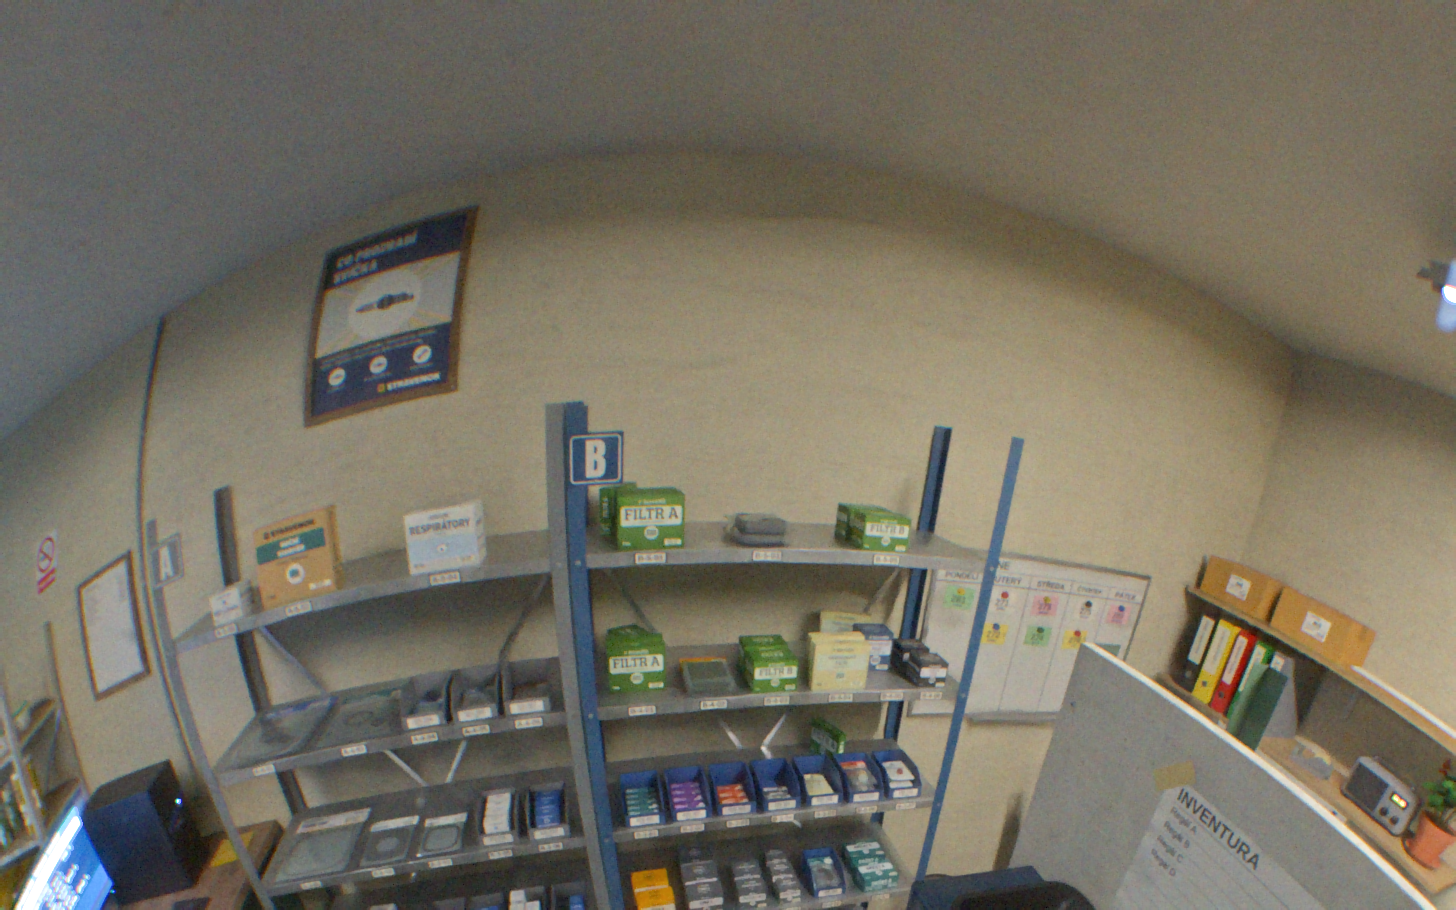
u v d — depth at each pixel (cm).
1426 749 157.8
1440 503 123.6
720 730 195.6
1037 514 176.9
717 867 211.1
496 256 79.8
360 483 106.8
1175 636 227.9
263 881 129.5
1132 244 107.2
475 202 63.3
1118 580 201.0
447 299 82.8
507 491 125.6
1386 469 137.2
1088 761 58.9
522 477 124.7
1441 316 52.2
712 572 160.5
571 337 104.3
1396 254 39.1
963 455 157.3
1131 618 214.2
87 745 97.6
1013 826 271.8
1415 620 149.2
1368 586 162.1
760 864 214.9
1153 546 196.2
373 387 90.6
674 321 110.1
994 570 144.8
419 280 74.7
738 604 169.6
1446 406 101.3
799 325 119.7
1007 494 131.4
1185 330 137.8
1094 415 156.5
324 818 149.6
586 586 116.7
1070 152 60.0
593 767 145.7
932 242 108.6
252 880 124.2
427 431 106.2
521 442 118.5
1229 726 72.0
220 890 126.7
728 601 168.0
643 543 116.6
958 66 30.5
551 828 154.4
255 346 60.5
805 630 182.1
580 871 201.4
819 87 42.8
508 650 152.7
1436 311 51.7
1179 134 36.3
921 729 221.5
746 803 171.0
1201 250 93.4
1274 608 185.8
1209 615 203.0
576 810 166.4
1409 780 153.2
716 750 199.9
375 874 140.2
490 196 63.8
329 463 98.8
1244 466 180.0
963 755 235.9
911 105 49.8
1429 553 135.4
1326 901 37.3
